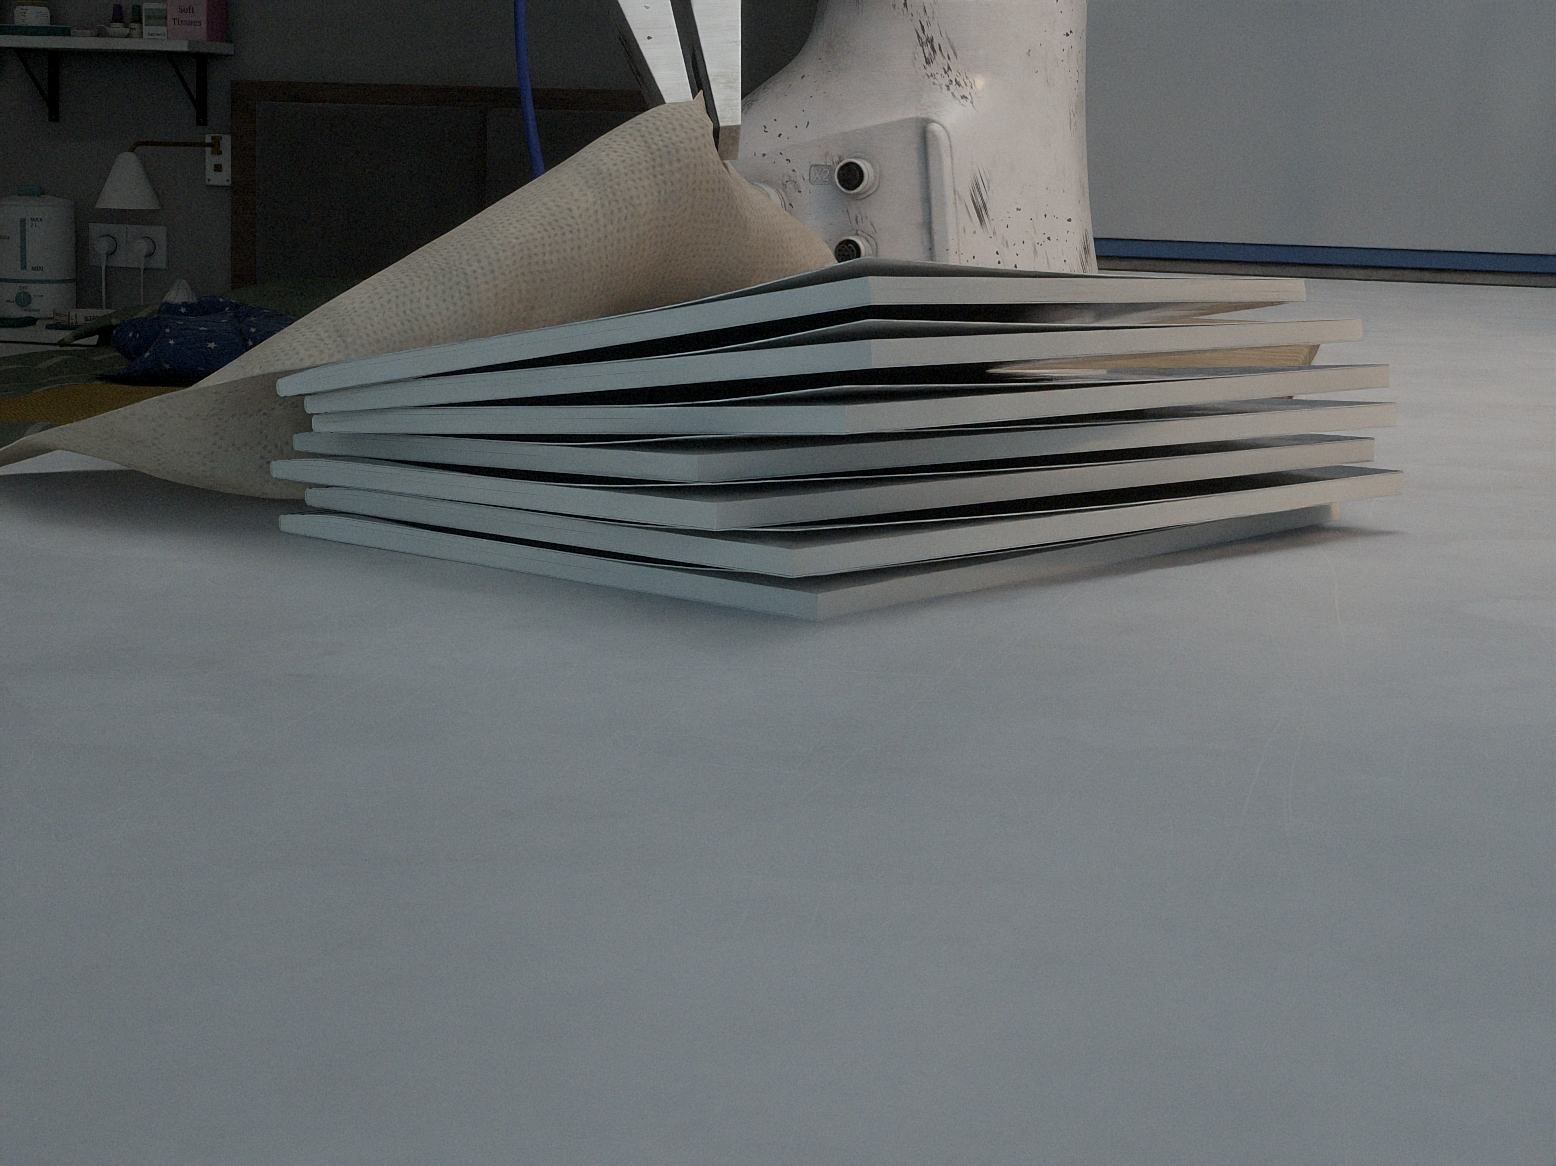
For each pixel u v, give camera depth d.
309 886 0.319
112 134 5.401
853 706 0.430
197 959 0.290
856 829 0.353
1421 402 0.993
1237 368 0.661
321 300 4.779
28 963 0.287
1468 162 2.788
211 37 5.224
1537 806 0.377
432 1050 0.264
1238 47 2.823
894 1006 0.281
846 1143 0.243
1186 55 2.836
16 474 0.678
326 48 5.264
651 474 0.519
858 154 1.074
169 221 5.398
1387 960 0.303
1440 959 0.304
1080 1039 0.273
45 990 0.278
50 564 0.543
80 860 0.327
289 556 0.562
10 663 0.444
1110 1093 0.257
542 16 5.148
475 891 0.319
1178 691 0.450
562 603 0.516
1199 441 0.598
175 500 0.640
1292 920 0.317
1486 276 2.816
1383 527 0.656
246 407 0.604
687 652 0.471
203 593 0.515
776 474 0.520
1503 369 1.162
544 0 5.143
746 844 0.344
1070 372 0.679
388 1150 0.238
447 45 5.203
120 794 0.360
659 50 0.719
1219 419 0.601
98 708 0.412
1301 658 0.482
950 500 0.545
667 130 0.695
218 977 0.284
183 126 5.361
